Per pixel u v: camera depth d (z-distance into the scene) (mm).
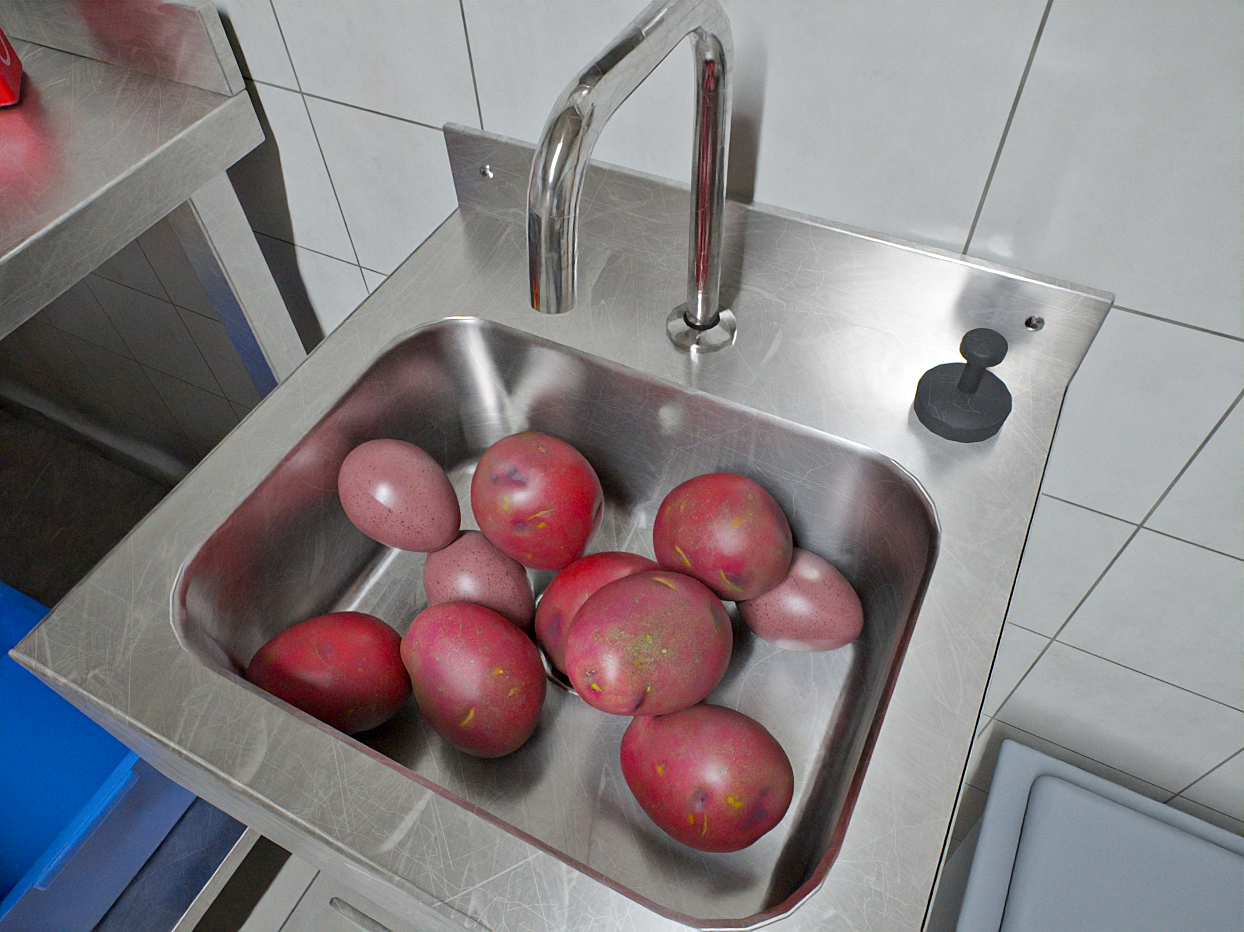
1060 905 542
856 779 351
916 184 441
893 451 451
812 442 464
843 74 418
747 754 413
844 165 452
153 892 941
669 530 469
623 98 299
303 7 545
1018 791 606
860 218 470
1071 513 553
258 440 472
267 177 690
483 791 480
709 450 510
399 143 593
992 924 556
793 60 424
